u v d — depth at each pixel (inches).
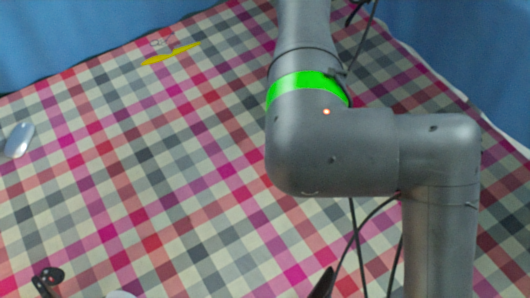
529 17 43.55
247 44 62.20
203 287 44.83
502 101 50.54
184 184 51.10
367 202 48.73
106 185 51.58
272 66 31.80
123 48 63.07
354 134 26.62
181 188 50.85
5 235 48.95
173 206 49.72
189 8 65.74
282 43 32.46
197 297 44.34
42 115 57.50
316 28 32.84
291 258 45.91
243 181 50.90
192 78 59.45
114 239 48.03
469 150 26.67
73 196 51.05
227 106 56.67
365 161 26.40
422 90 56.37
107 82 59.87
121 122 56.23
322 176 26.77
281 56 31.38
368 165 26.43
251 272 45.37
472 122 27.38
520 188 48.65
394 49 60.26
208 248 46.94
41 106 58.29
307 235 47.12
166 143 54.20
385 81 57.45
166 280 45.40
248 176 51.21
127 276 45.83
